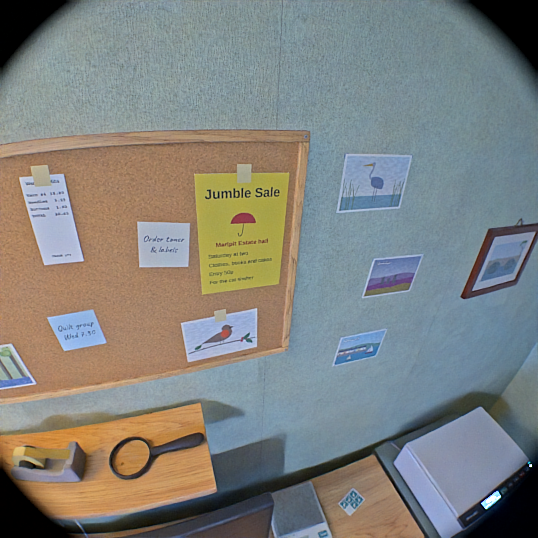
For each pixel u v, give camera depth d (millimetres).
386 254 628
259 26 348
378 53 410
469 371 1151
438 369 1020
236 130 393
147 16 304
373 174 514
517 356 1318
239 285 529
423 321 815
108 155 361
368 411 991
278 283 556
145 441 541
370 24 385
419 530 839
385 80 436
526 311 1076
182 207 427
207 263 485
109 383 539
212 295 522
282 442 902
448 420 1250
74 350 485
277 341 639
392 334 792
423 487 919
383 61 419
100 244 413
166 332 530
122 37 307
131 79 334
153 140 365
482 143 564
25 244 376
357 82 424
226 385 672
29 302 417
